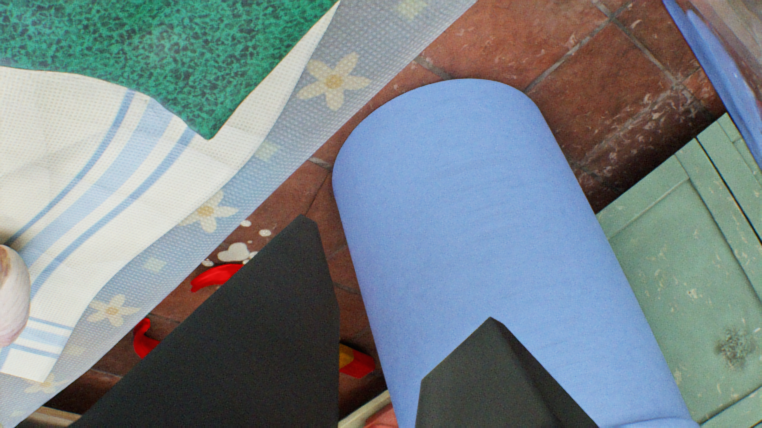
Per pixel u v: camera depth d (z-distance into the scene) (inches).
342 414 96.08
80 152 9.21
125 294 11.57
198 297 70.72
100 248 10.60
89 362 12.91
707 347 57.05
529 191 51.13
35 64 6.87
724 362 55.59
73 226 10.14
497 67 57.92
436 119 55.30
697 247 60.45
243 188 10.46
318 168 61.68
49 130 8.82
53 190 9.55
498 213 49.68
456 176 51.98
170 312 71.49
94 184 9.65
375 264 53.48
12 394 13.01
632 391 42.11
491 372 2.47
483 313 45.86
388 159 55.34
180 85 7.58
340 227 67.88
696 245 60.58
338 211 66.20
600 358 43.16
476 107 55.89
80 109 8.72
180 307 71.25
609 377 42.39
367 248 54.77
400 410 49.15
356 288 75.52
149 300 11.89
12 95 8.28
